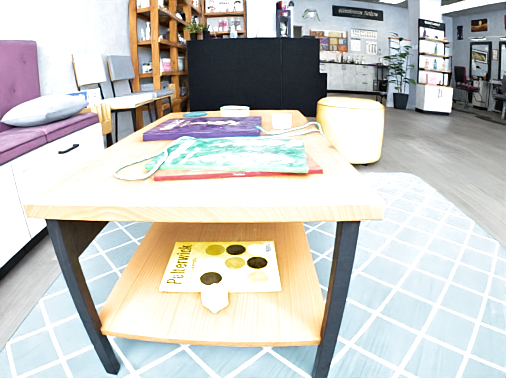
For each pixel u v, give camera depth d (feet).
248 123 2.765
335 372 1.935
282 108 13.011
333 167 1.737
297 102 12.893
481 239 3.412
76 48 6.356
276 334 1.781
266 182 1.527
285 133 2.646
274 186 1.475
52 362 1.898
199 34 16.467
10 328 2.161
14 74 4.040
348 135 6.070
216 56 12.265
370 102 6.056
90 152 4.838
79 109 4.515
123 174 1.701
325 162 1.830
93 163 1.948
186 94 14.439
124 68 8.379
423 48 15.642
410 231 3.777
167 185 1.517
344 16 27.265
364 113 5.869
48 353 1.975
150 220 1.336
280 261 2.530
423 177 5.806
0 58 3.643
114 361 1.893
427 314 2.359
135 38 9.247
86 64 6.240
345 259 1.446
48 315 2.391
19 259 3.198
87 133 4.710
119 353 2.096
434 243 3.452
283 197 1.349
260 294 2.148
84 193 1.438
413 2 15.377
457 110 19.754
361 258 3.292
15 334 2.087
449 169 6.306
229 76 12.570
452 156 7.384
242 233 2.985
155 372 1.958
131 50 9.400
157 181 1.575
